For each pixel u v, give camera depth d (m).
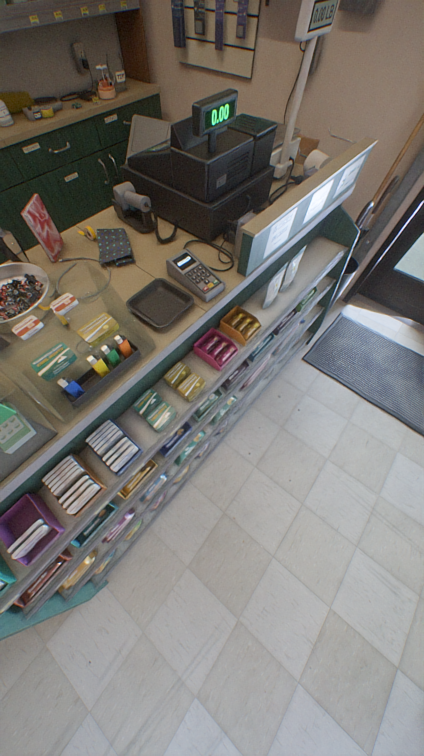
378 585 1.102
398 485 1.296
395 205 1.282
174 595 1.092
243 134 0.704
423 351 1.695
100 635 1.033
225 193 0.742
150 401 0.737
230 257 0.768
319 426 1.451
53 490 0.602
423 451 1.377
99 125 1.549
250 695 0.949
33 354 0.605
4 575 0.553
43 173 1.498
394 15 0.968
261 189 0.840
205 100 0.558
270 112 1.434
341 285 1.440
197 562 1.148
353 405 1.511
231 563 1.145
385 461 1.354
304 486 1.298
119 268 0.753
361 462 1.352
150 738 0.901
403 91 1.074
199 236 0.808
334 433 1.430
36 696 0.953
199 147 0.666
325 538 1.188
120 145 1.706
